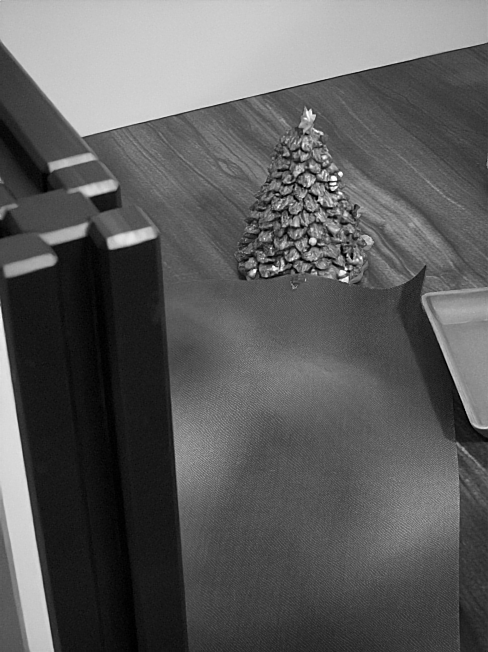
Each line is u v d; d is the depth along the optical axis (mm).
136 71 1500
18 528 272
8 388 254
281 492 1057
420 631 942
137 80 1506
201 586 980
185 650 313
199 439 1106
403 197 1398
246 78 1564
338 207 1246
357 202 1392
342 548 1007
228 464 1083
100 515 289
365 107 1554
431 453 1088
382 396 1143
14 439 261
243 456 1089
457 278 1282
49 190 269
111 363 263
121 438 273
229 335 1180
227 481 1068
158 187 1424
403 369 1173
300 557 1000
